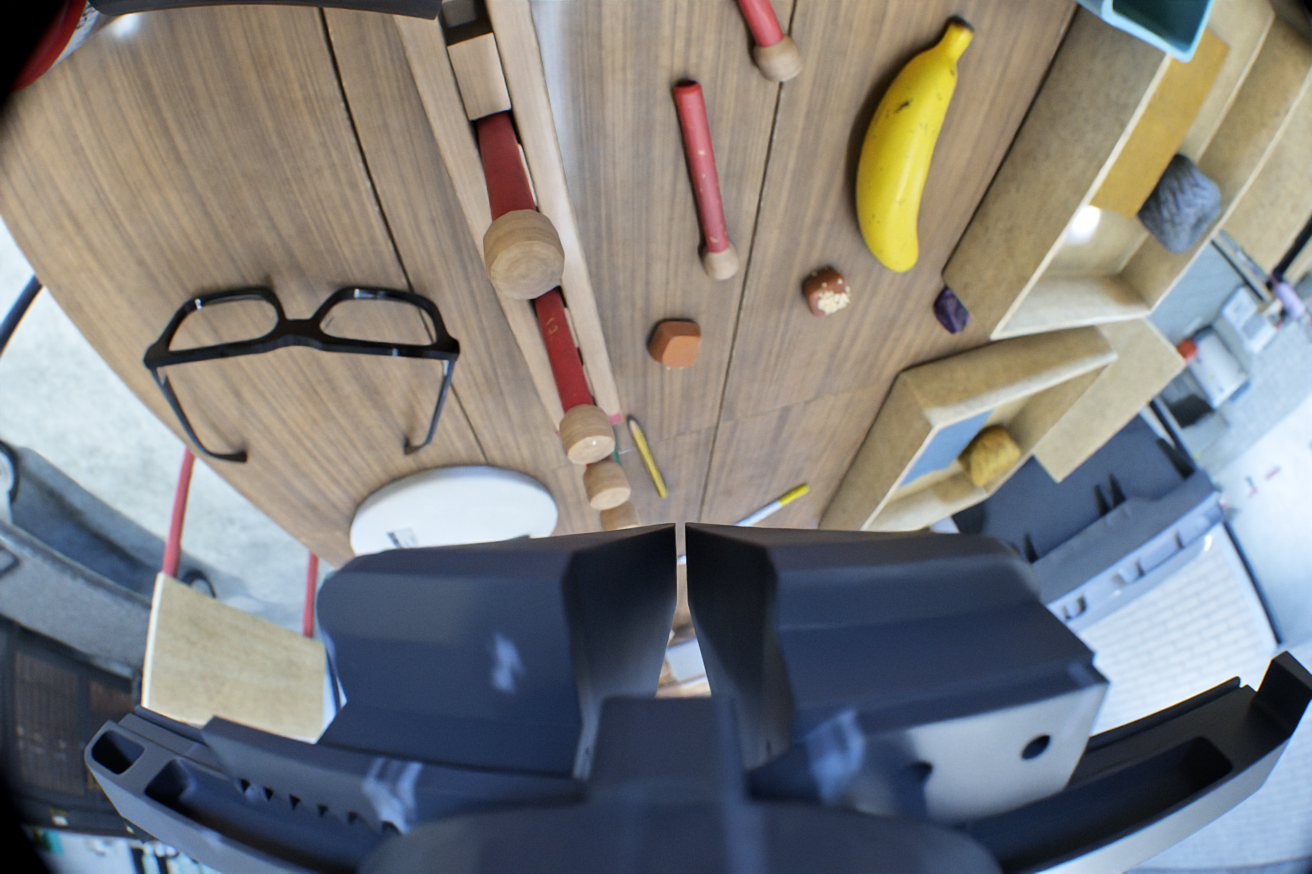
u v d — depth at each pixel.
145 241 0.143
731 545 0.068
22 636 0.981
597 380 0.287
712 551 0.082
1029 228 0.279
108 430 0.877
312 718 0.674
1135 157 0.276
